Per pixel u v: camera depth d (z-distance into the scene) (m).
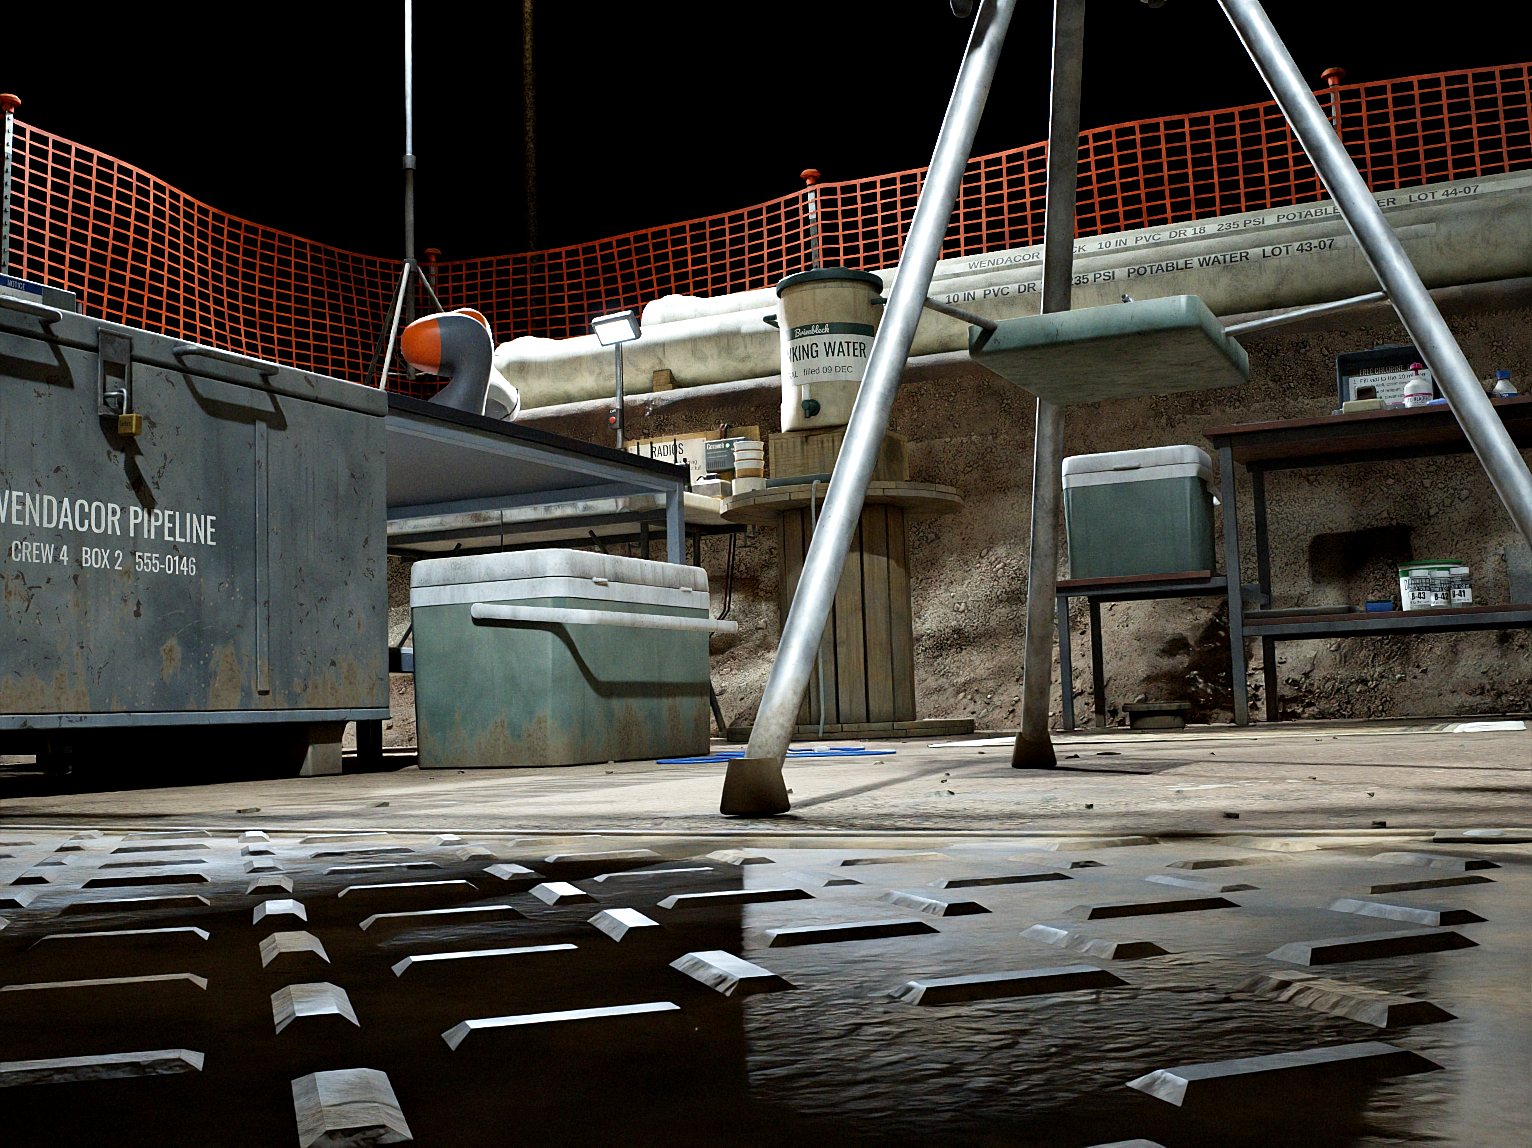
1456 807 1.078
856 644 4.465
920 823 1.151
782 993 0.446
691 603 3.158
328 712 2.598
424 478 3.925
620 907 0.661
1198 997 0.416
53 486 2.133
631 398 6.202
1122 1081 0.327
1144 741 2.984
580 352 6.660
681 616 3.121
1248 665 4.819
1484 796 1.176
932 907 0.610
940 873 0.751
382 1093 0.333
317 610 2.592
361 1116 0.310
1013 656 5.161
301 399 2.605
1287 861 0.741
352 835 1.088
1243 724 3.970
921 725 4.325
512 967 0.509
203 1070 0.366
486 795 1.807
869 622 4.477
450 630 2.838
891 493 4.352
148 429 2.292
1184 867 0.729
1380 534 4.875
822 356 4.554
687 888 0.725
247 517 2.462
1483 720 3.601
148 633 2.266
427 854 0.958
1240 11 1.543
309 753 2.583
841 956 0.510
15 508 2.074
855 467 1.369
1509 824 0.930
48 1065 0.363
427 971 0.501
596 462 3.697
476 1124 0.311
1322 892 0.621
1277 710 4.446
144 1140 0.304
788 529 4.580
